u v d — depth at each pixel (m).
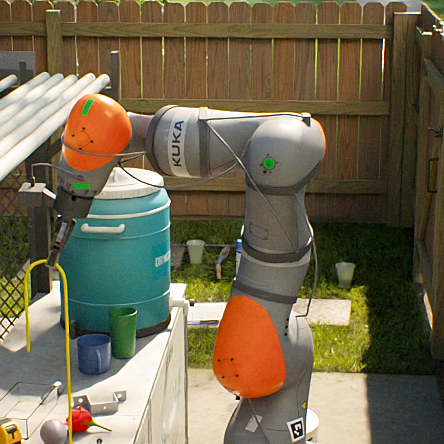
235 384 2.322
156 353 3.219
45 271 3.691
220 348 2.328
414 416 5.158
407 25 7.746
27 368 3.117
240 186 8.160
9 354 3.212
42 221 3.649
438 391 5.420
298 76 7.971
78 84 3.397
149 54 8.006
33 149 2.618
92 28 7.947
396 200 8.055
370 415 5.168
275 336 2.307
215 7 7.892
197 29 7.899
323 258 7.328
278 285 2.298
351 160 8.095
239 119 2.314
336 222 8.231
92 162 2.369
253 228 2.280
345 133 8.050
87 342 3.132
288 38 7.910
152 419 3.059
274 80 7.990
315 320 6.311
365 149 8.069
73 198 2.430
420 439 4.940
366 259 7.387
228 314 2.331
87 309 3.298
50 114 2.997
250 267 2.312
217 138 2.284
